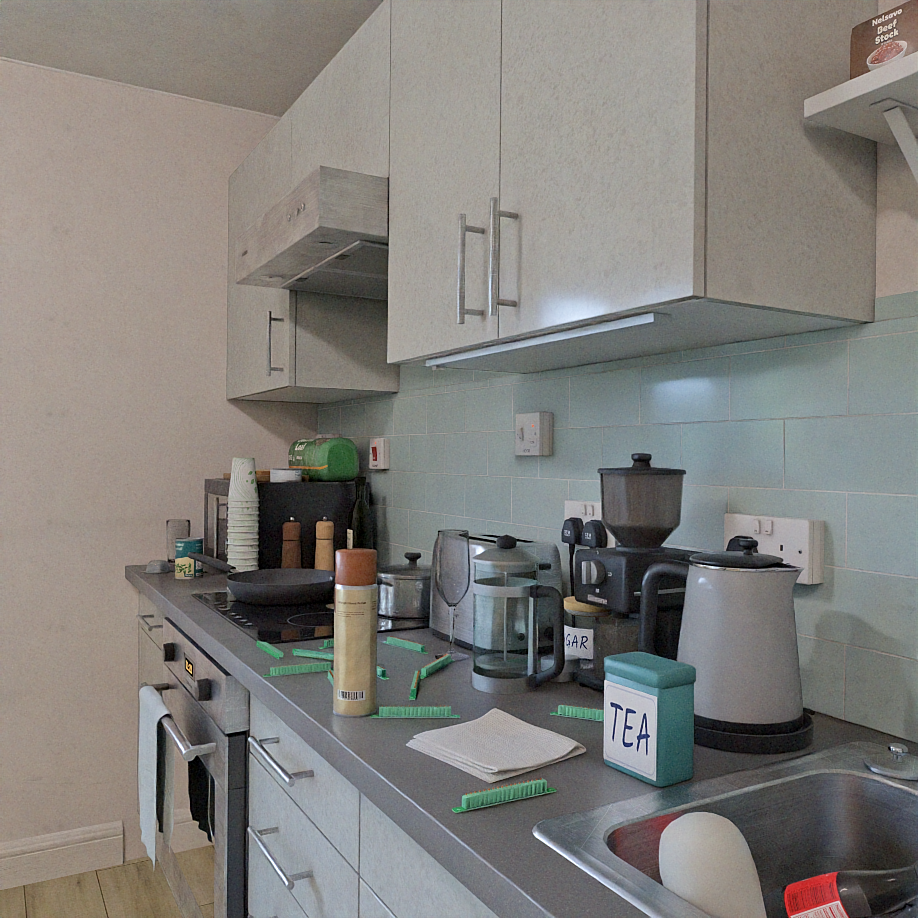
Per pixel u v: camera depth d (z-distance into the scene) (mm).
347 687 1080
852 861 896
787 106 975
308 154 2002
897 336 1028
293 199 1658
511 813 794
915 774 883
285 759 1293
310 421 2827
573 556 1593
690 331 1154
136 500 2552
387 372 2258
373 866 998
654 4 960
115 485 2522
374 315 2237
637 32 985
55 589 2443
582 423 1573
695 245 906
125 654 2540
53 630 2441
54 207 2433
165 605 1956
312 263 1825
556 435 1644
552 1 1135
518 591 1199
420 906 889
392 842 952
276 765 1199
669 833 670
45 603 2430
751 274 947
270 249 1791
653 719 860
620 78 1011
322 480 2348
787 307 978
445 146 1399
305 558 2248
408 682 1254
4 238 2370
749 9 943
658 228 952
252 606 1839
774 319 1049
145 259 2560
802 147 989
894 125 930
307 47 2287
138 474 2555
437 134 1425
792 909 751
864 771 905
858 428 1073
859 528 1071
